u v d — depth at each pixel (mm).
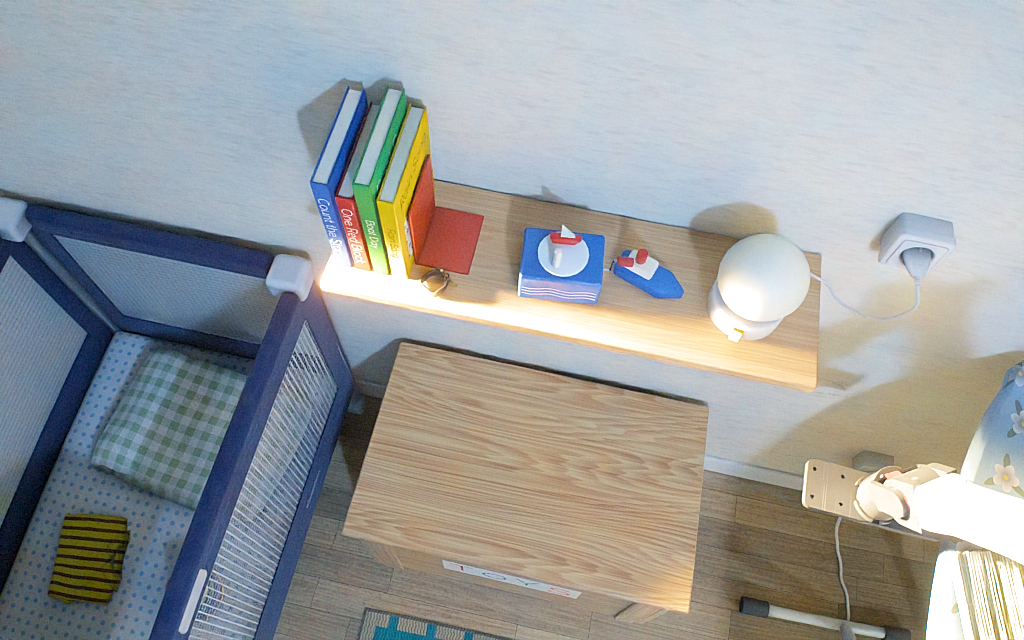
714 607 1865
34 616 1615
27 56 1086
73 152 1300
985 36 731
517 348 1623
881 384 1415
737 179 1003
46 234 1527
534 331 1043
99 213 1482
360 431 2031
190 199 1359
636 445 1581
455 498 1522
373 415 2051
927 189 942
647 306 1057
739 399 1608
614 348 1036
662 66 863
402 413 1596
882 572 1911
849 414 1558
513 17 847
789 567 1912
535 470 1551
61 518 1712
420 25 887
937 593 1032
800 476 1922
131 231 1415
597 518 1513
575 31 846
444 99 988
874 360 1343
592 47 861
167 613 1129
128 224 1424
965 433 1520
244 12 927
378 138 917
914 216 985
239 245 1476
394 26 897
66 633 1604
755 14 777
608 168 1038
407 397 1611
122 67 1068
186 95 1096
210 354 1899
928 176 922
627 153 1004
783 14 769
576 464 1559
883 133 879
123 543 1690
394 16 883
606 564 1476
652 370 1575
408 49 924
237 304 1735
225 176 1266
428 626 1822
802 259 945
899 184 946
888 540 1947
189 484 1672
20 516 1681
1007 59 747
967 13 714
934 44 756
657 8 797
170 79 1071
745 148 950
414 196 981
